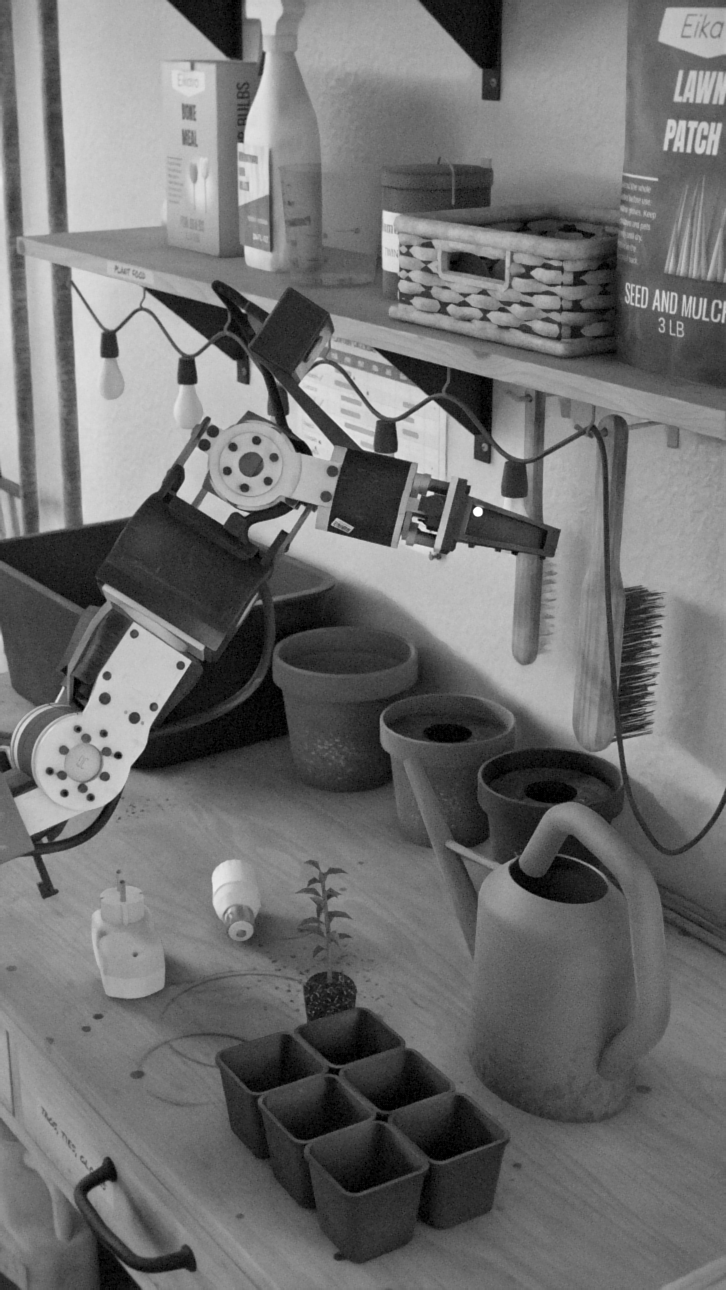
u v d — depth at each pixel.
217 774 1.863
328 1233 1.153
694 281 1.182
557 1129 1.273
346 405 1.919
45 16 2.066
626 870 1.199
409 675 1.792
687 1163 1.235
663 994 1.201
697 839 1.295
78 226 2.387
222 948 1.519
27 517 2.437
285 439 1.100
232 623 1.084
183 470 1.113
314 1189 1.152
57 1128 1.488
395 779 1.702
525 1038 1.275
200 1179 1.219
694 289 1.183
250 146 1.702
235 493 1.096
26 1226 1.956
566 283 1.277
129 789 1.827
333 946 1.522
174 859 1.677
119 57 2.201
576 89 1.526
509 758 1.623
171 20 2.077
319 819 1.760
